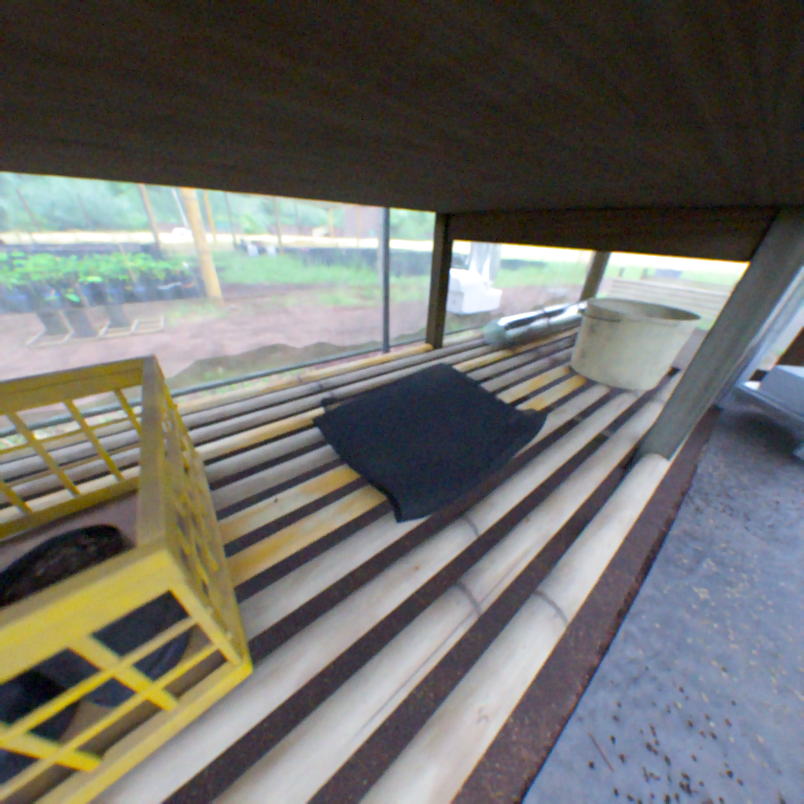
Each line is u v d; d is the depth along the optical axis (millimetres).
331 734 212
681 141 159
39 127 184
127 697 202
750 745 393
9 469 422
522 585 577
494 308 2704
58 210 13617
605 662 473
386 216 804
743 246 378
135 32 89
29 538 317
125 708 167
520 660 255
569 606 297
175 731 199
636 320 656
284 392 656
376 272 4037
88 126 181
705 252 409
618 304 856
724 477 868
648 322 645
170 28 87
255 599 290
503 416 559
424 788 192
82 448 469
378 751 381
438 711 231
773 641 503
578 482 449
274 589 299
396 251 7823
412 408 546
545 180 288
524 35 84
